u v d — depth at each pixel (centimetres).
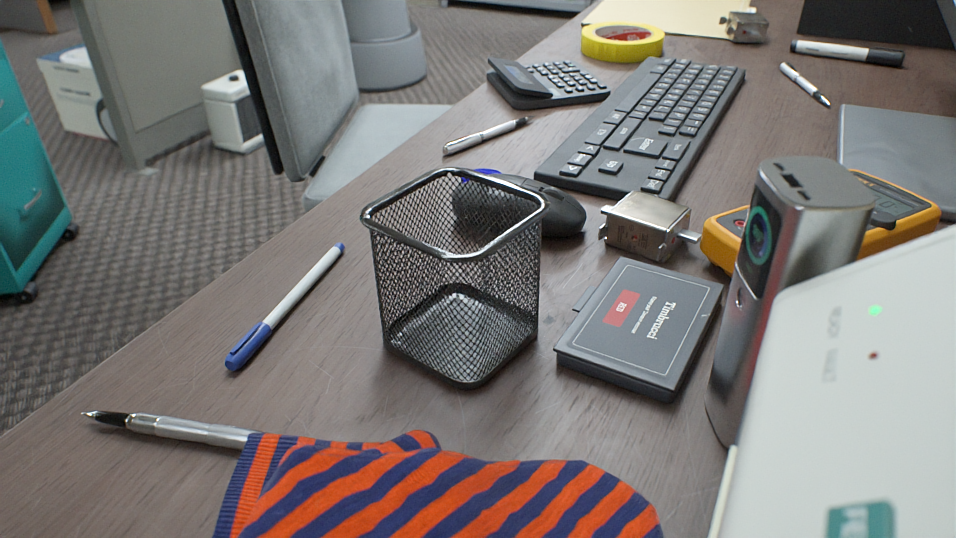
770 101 79.1
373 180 64.2
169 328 46.7
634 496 34.1
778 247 30.1
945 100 78.6
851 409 20.9
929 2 92.0
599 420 39.3
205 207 213.0
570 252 53.7
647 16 108.0
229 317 47.6
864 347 22.9
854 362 22.6
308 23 125.8
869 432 19.7
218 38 250.4
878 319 23.7
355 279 51.1
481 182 43.3
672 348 42.1
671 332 43.4
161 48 229.8
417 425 39.2
